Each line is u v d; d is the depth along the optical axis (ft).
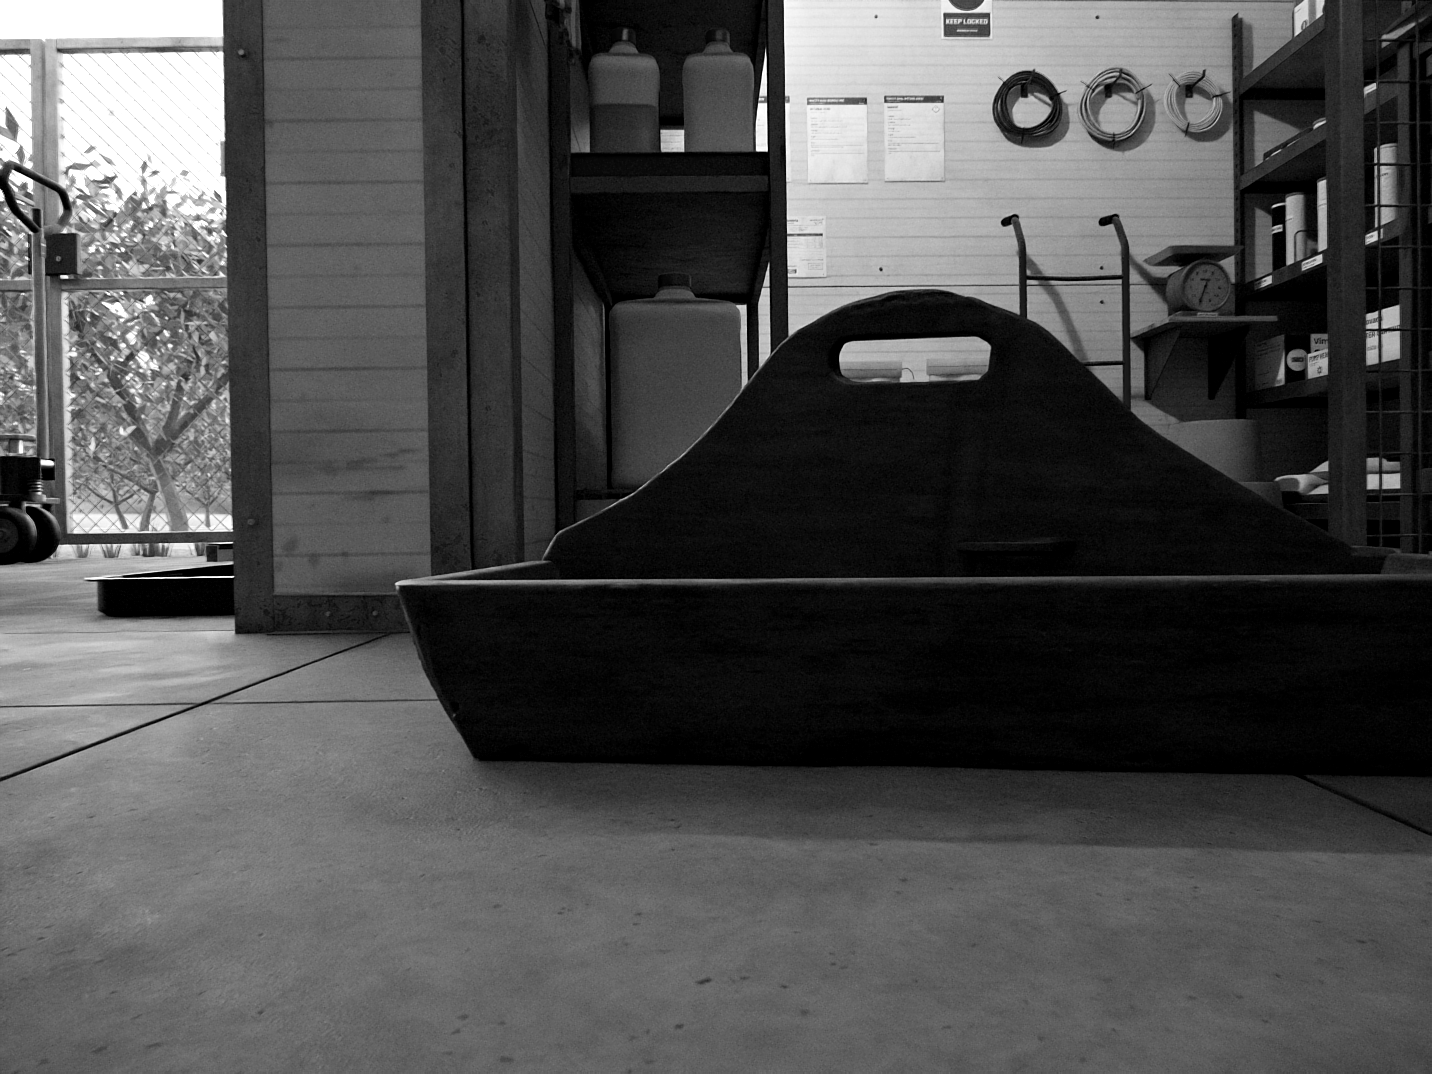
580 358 6.594
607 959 0.846
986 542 2.025
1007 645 1.367
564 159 5.309
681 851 1.117
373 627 3.373
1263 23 10.988
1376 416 10.582
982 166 10.941
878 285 10.938
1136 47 10.957
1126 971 0.808
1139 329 10.750
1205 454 9.871
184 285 10.749
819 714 1.442
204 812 1.289
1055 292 10.989
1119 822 1.195
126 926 0.925
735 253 6.797
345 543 3.370
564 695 1.481
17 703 2.090
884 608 1.365
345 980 0.812
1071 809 1.251
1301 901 0.944
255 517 3.349
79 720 1.902
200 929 0.917
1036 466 2.048
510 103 3.398
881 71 10.892
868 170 10.910
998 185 10.950
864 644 1.393
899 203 10.926
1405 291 5.195
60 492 10.760
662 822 1.224
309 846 1.149
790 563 2.121
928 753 1.459
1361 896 0.953
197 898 0.993
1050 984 0.788
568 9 4.235
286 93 3.334
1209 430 9.859
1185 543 2.012
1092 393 2.030
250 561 3.356
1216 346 10.911
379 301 3.356
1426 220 5.144
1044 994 0.772
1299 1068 0.662
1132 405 11.036
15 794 1.383
